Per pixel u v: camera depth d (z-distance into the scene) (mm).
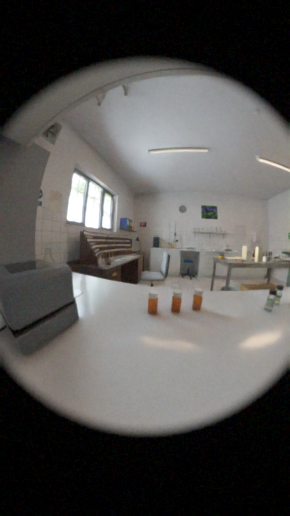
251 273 2693
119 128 1304
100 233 2328
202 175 2567
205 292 398
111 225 2937
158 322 240
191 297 366
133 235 4248
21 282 104
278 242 2421
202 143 1496
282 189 1865
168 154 1960
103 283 473
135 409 55
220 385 72
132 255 2663
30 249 393
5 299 75
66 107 150
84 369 102
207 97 623
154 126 1277
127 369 116
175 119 1100
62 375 79
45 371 72
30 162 307
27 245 376
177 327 219
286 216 1989
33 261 197
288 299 210
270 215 2763
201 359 127
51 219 1189
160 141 1611
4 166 193
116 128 1298
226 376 83
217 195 3419
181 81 488
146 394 77
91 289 398
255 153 1252
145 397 73
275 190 2088
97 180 2088
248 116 638
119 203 3082
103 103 803
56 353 112
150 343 175
